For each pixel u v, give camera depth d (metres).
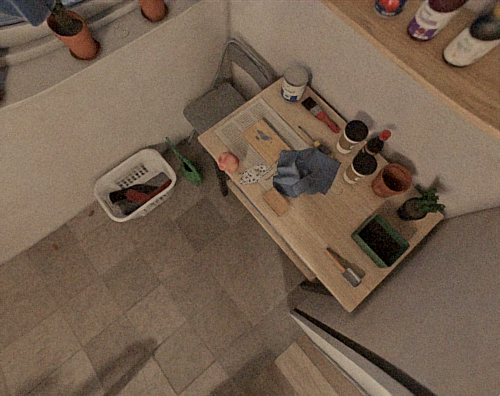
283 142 1.190
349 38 0.970
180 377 1.677
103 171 1.796
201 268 1.874
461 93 0.632
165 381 1.671
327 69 1.157
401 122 1.023
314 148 1.205
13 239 1.729
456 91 0.633
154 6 1.134
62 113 1.263
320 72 1.203
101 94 1.327
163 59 1.418
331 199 1.136
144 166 1.968
